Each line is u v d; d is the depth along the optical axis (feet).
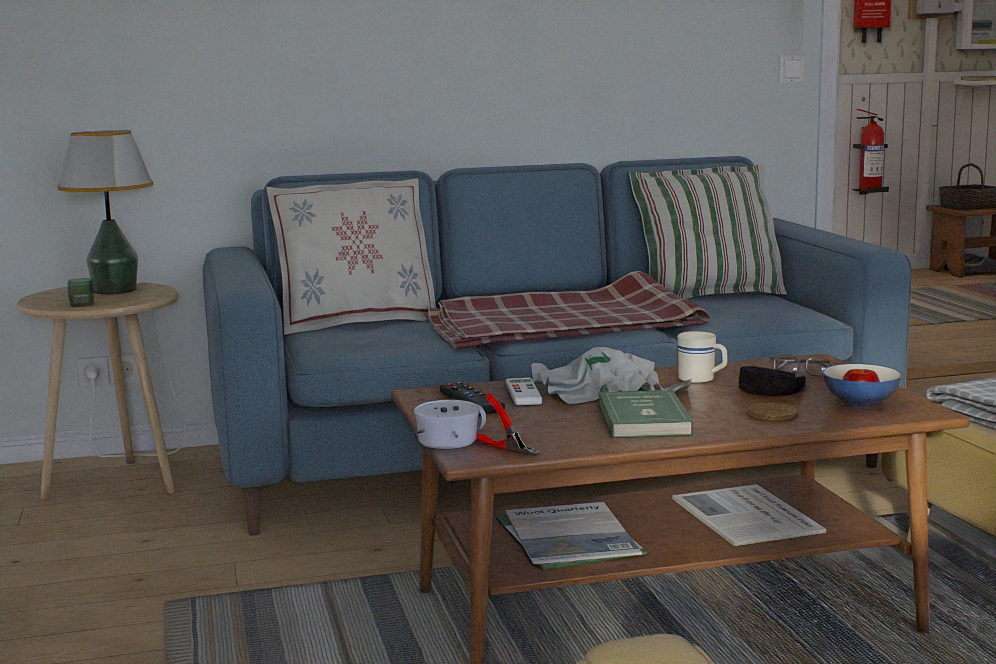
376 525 10.280
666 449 7.339
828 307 11.324
